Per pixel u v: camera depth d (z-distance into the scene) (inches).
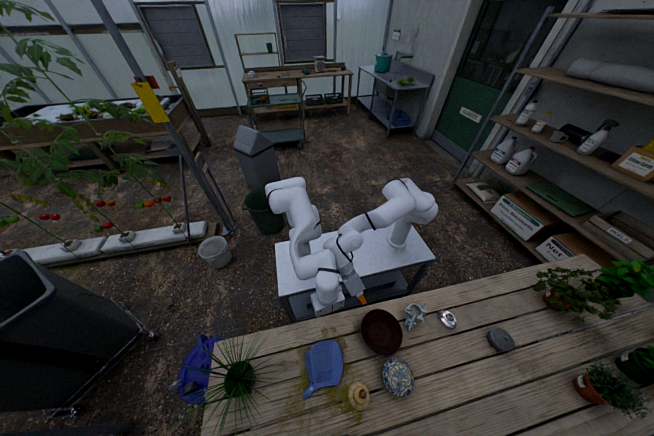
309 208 27.84
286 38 165.83
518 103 87.43
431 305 38.71
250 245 86.44
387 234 54.30
